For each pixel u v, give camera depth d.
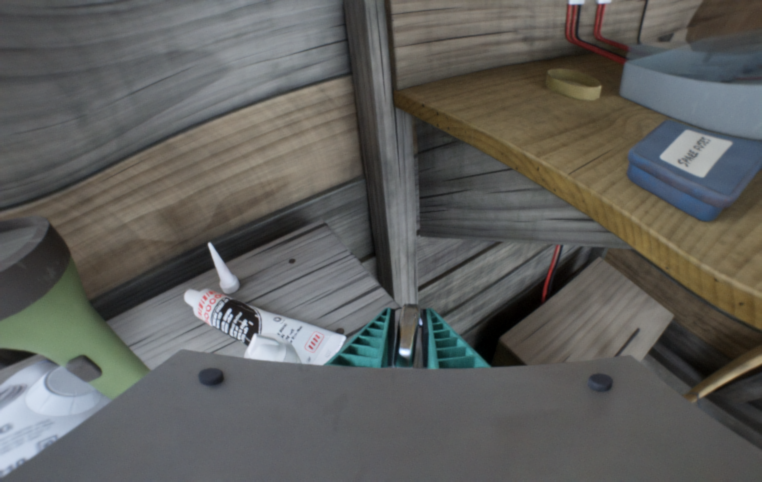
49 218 0.276
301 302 0.325
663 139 0.219
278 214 0.434
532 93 0.343
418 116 0.350
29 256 0.127
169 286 0.399
